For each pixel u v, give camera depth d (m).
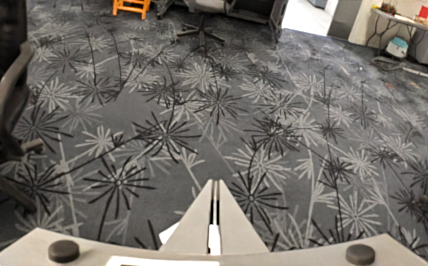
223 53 2.751
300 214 1.104
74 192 0.891
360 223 1.077
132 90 1.746
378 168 1.513
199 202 0.102
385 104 2.441
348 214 1.131
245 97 2.060
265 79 2.429
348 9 4.257
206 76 2.221
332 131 1.853
